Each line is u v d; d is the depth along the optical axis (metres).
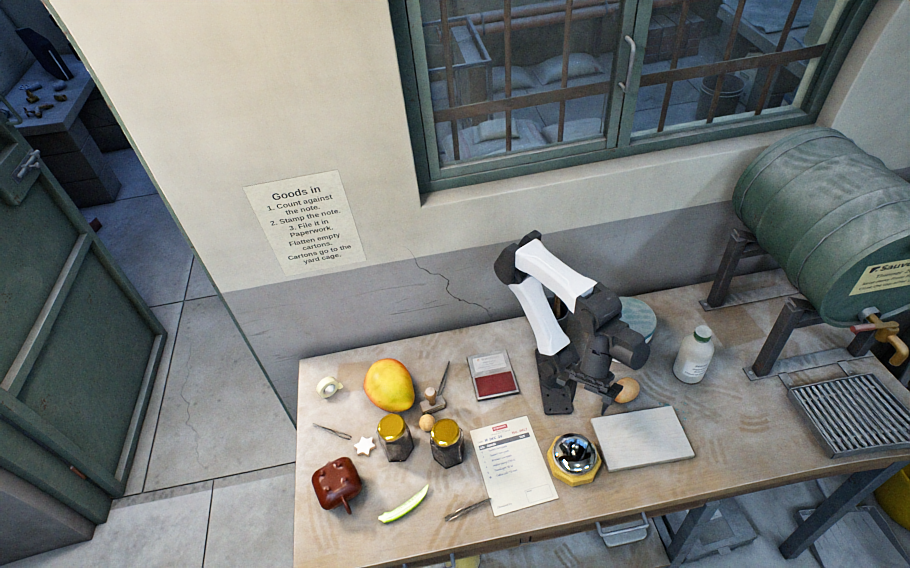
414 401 1.438
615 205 1.386
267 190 1.184
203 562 2.053
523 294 1.280
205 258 1.285
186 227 1.216
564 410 1.372
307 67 1.017
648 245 1.511
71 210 2.203
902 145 1.411
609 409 1.376
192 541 2.104
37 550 2.111
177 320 2.895
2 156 1.922
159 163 1.100
